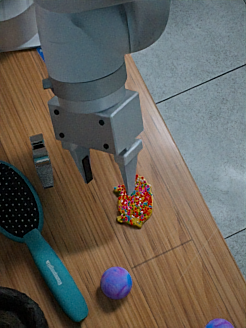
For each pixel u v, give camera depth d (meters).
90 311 0.765
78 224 0.794
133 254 0.785
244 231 1.715
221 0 1.902
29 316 0.725
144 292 0.773
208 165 1.762
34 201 0.785
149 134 0.828
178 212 0.801
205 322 0.765
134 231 0.793
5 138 0.822
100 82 0.634
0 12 0.785
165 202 0.804
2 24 0.789
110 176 0.811
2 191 0.787
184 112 1.803
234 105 1.812
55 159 0.816
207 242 0.791
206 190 1.743
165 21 0.607
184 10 1.890
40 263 0.759
